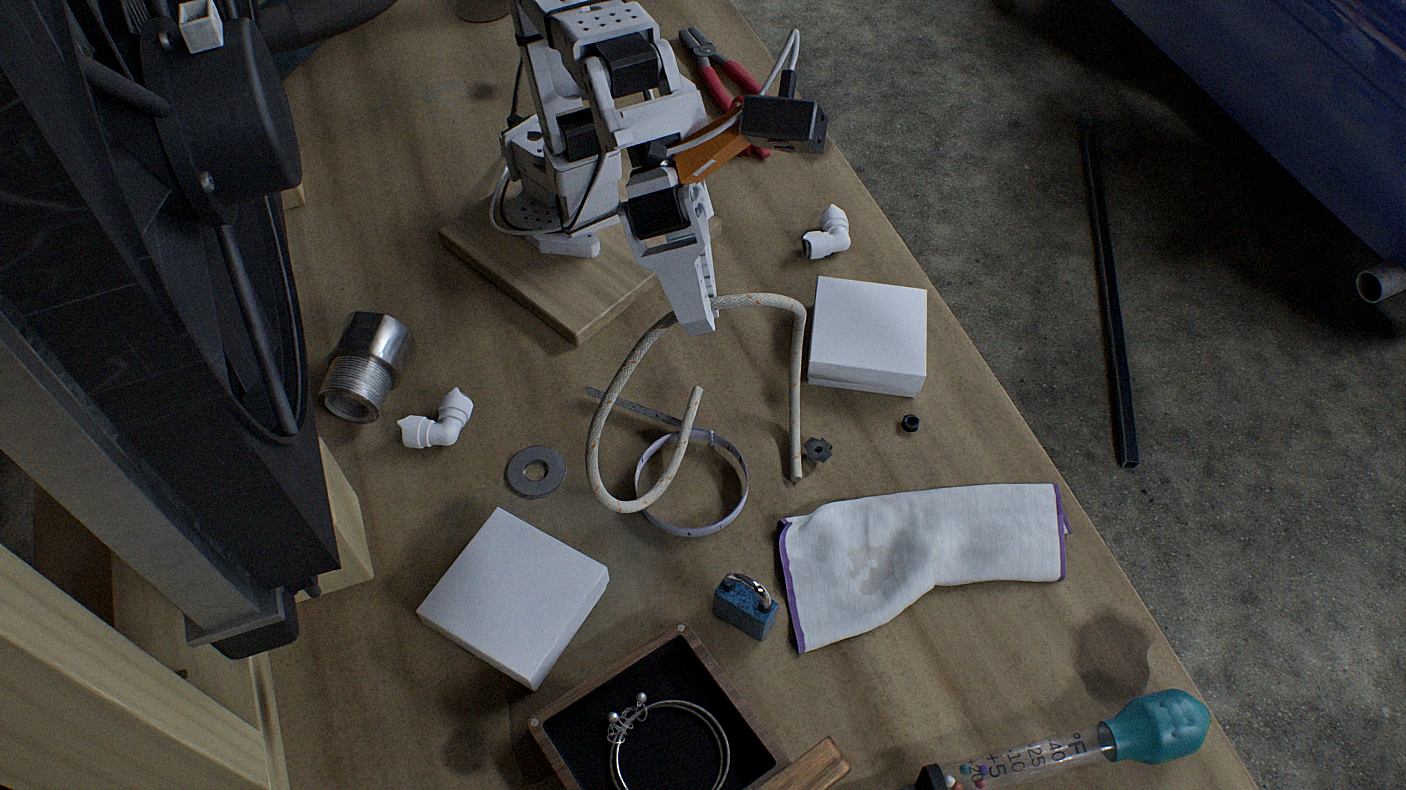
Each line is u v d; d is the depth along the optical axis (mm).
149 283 291
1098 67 2334
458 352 750
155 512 361
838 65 2289
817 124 511
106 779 426
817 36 2359
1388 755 1338
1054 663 614
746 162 889
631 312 778
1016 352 1782
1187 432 1686
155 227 381
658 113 526
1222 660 1432
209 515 387
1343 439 1685
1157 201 2046
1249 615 1477
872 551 655
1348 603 1490
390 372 702
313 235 822
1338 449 1672
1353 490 1620
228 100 374
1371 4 1174
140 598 580
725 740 571
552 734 575
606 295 766
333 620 617
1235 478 1630
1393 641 1450
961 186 2047
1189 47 1545
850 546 655
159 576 396
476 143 896
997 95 2244
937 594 641
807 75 2261
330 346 750
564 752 569
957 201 2018
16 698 337
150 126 364
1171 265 1931
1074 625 629
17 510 1522
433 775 562
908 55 2325
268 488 388
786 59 2297
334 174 868
